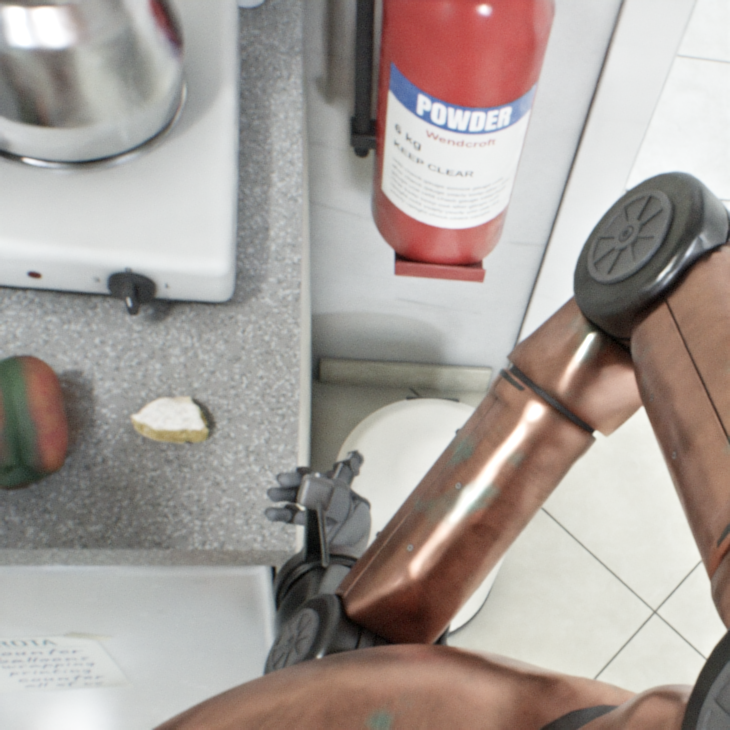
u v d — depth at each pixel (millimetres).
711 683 428
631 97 1316
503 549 673
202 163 906
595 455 1990
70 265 862
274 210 985
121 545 855
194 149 909
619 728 464
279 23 1052
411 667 541
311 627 664
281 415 922
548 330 660
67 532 849
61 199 866
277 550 885
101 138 849
